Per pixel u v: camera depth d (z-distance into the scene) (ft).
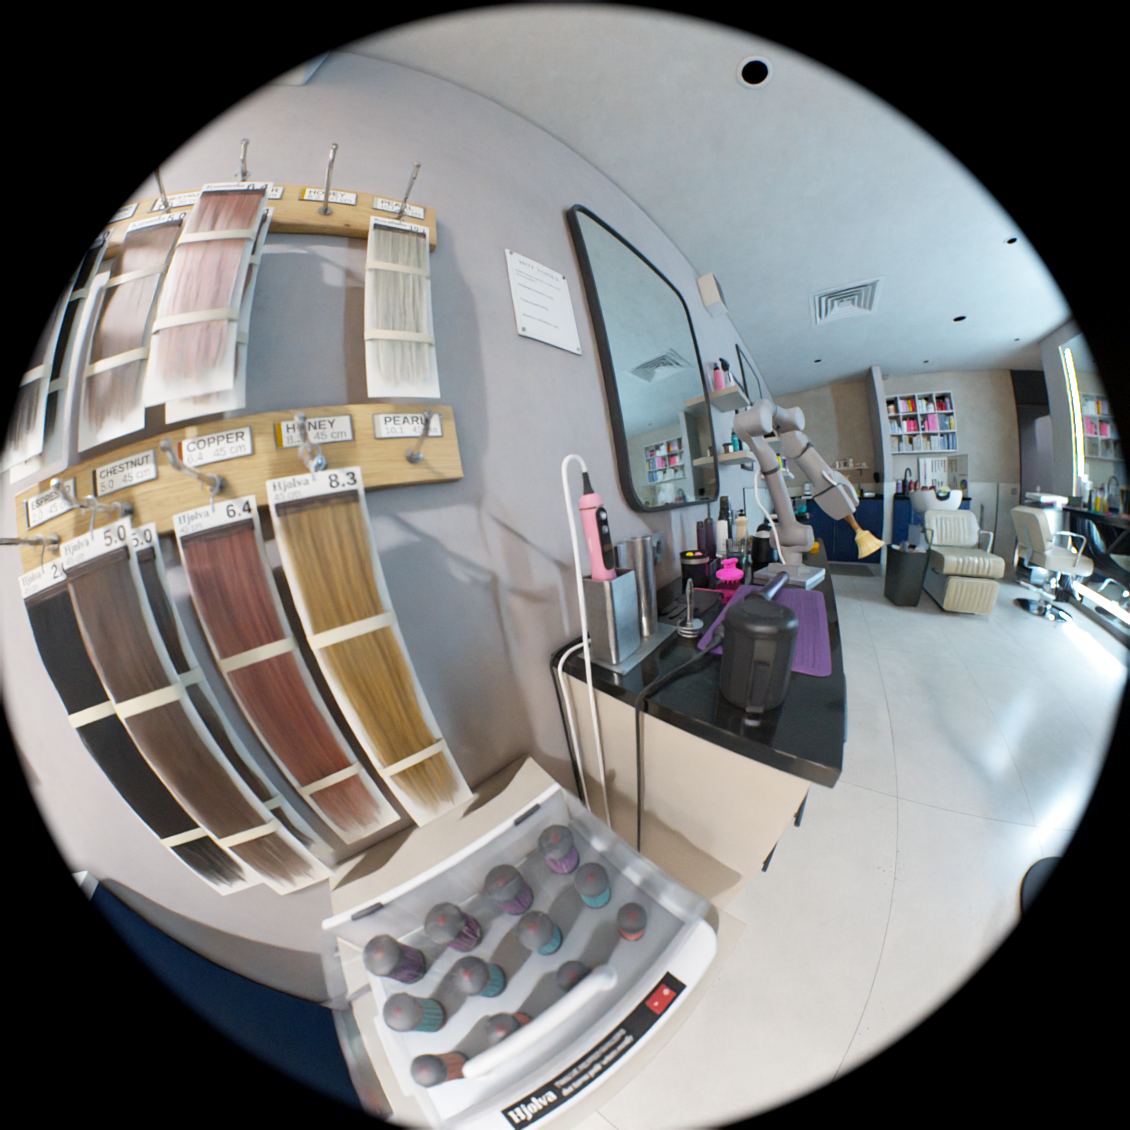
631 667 1.300
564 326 1.496
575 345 1.575
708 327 3.636
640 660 1.349
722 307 3.518
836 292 3.280
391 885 0.730
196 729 0.385
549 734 1.709
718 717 0.866
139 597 0.289
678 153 1.187
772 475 1.723
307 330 0.648
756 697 0.804
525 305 1.281
